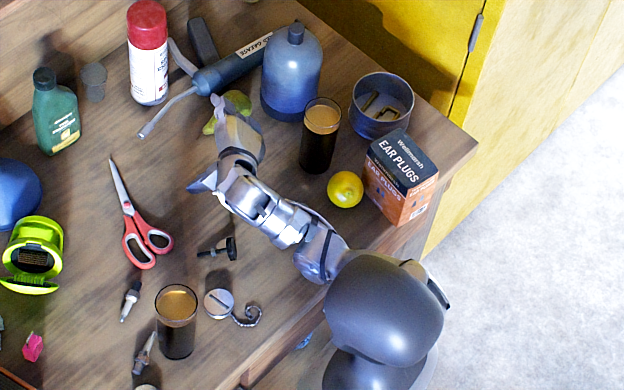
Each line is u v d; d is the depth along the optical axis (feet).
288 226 5.567
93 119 6.506
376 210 6.374
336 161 6.518
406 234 6.753
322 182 6.435
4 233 6.073
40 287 5.706
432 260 9.556
